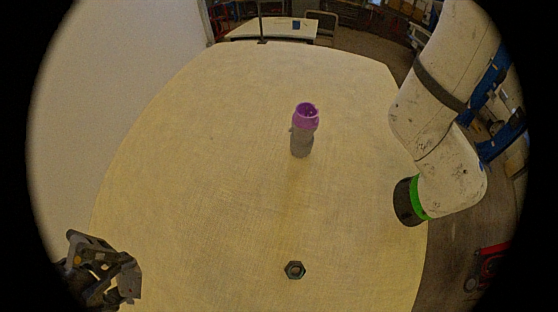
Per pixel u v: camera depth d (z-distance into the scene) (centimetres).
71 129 19.3
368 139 43.4
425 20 180.5
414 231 27.3
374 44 292.9
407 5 203.7
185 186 37.6
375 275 23.6
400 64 240.3
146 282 21.3
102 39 20.2
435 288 46.2
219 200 35.7
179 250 28.4
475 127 140.1
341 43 270.0
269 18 150.8
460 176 12.9
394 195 32.9
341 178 37.5
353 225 31.1
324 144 43.0
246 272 26.7
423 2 157.1
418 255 23.3
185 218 33.0
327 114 48.9
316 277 25.6
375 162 39.2
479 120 163.1
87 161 29.1
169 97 59.9
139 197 35.2
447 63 8.6
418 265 21.6
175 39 60.8
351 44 271.8
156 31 45.9
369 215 31.9
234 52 78.6
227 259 28.2
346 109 50.1
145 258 25.5
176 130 48.4
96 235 24.5
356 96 53.9
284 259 28.3
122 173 39.6
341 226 31.3
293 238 30.8
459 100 9.7
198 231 31.5
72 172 20.7
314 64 66.6
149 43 45.9
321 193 35.9
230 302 22.3
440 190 17.3
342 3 283.8
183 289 22.7
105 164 39.5
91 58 19.4
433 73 11.6
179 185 37.7
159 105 57.7
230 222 32.9
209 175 39.3
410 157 39.2
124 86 42.4
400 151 40.6
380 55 252.6
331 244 29.4
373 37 334.4
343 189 36.0
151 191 36.5
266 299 23.1
